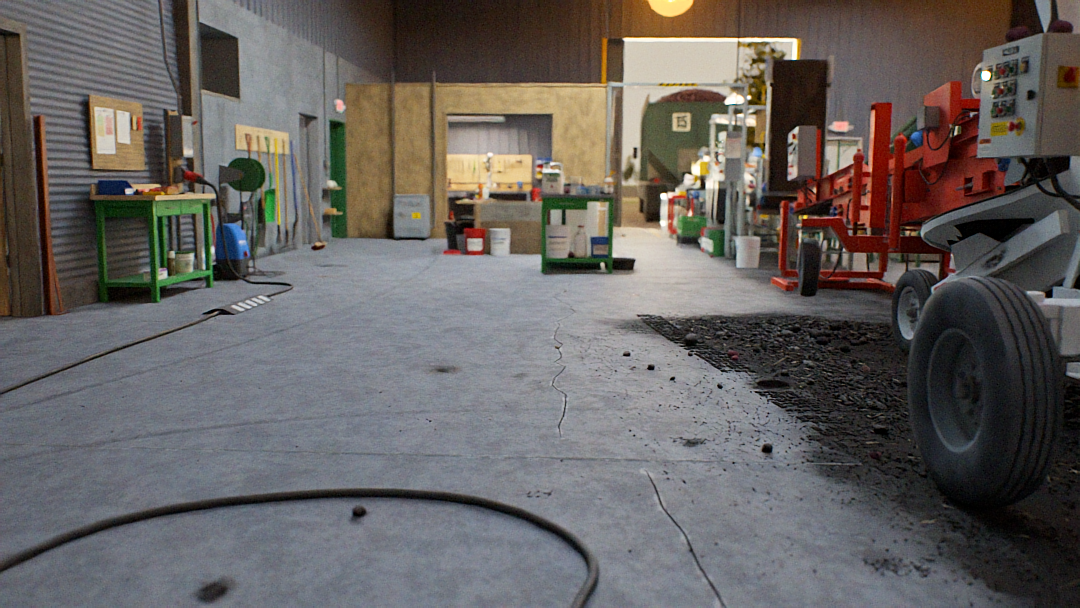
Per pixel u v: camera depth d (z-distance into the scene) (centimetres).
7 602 217.2
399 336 600.5
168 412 398.4
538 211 1292.8
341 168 1632.9
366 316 688.5
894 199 559.0
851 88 1993.3
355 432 370.2
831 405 417.2
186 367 494.9
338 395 433.2
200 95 998.6
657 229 2053.2
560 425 383.0
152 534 260.6
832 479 315.6
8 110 653.3
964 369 296.0
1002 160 438.7
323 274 997.6
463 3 2012.7
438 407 411.8
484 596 223.6
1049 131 314.1
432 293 834.5
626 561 245.1
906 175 553.3
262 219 1209.9
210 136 1035.8
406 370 492.2
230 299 781.0
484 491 300.1
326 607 217.0
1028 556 249.2
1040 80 311.9
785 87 1060.3
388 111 1622.9
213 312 691.7
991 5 1956.3
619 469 325.8
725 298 814.8
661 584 231.1
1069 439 363.9
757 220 1511.5
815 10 1976.5
